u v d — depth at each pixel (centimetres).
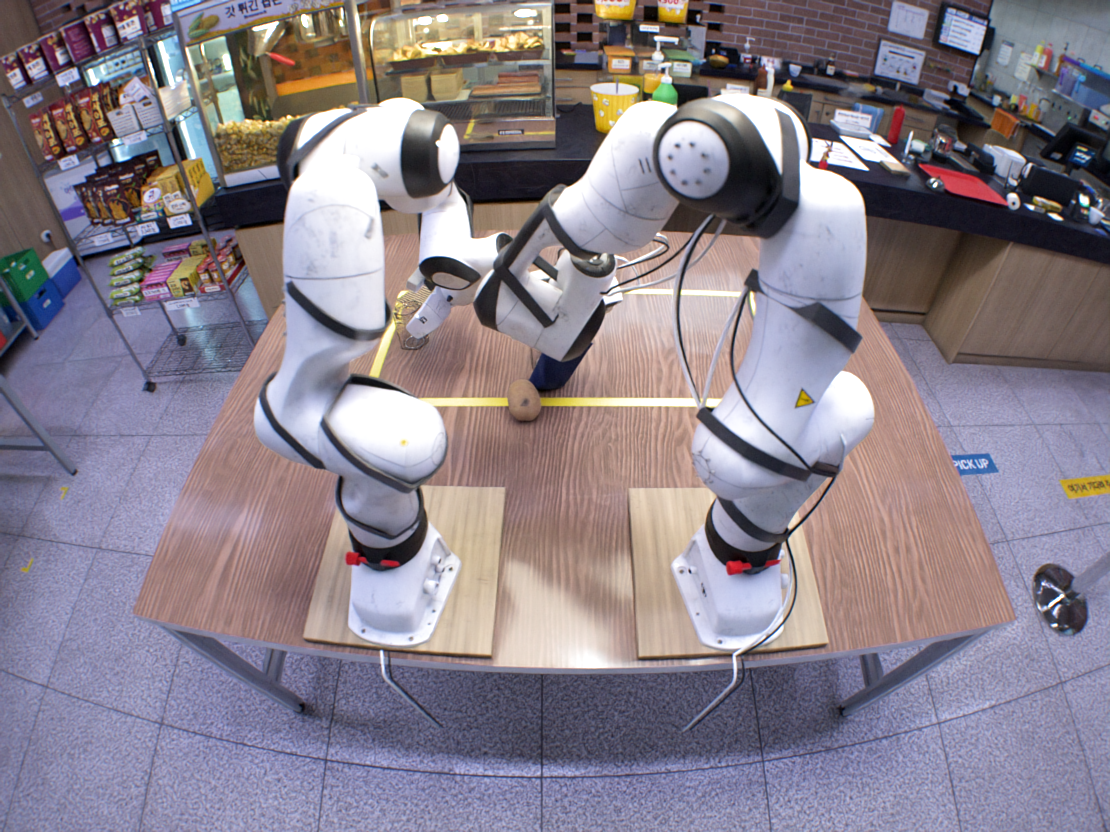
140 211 163.9
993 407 214.9
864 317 135.3
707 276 146.0
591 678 145.5
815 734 129.9
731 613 74.2
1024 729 118.7
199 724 128.7
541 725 136.4
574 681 145.0
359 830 113.9
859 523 92.5
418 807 119.6
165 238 346.2
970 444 199.9
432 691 142.5
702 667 78.2
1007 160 190.5
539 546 91.5
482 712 138.7
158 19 119.2
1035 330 214.4
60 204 294.4
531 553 90.6
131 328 265.9
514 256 69.2
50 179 277.2
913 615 79.3
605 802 121.5
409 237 163.1
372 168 51.9
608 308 99.5
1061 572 150.8
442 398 115.0
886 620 79.2
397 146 50.8
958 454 196.4
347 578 85.2
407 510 71.8
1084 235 167.8
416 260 153.2
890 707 132.2
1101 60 267.0
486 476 101.4
